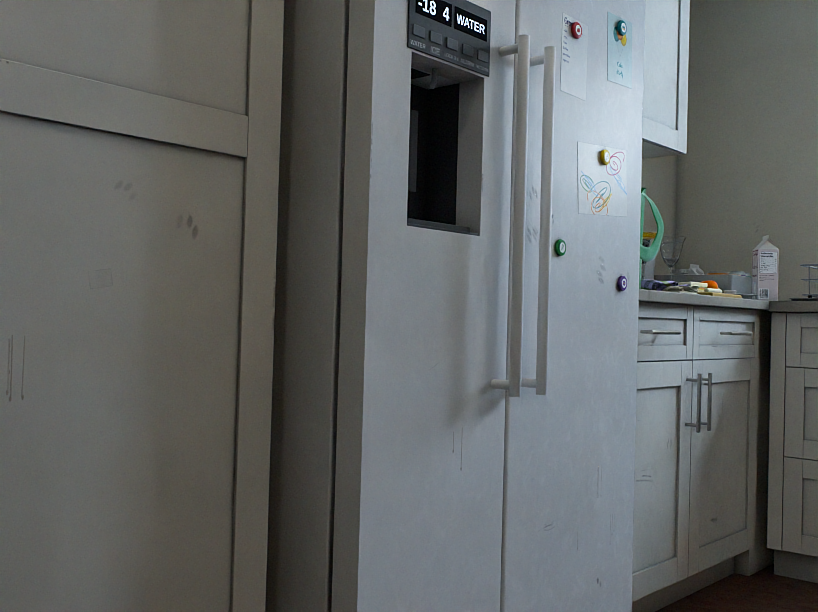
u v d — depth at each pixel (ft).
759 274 10.235
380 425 4.699
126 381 4.089
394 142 4.764
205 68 4.398
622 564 6.655
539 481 5.821
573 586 6.143
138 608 4.144
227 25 4.495
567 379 6.066
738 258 12.028
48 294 3.812
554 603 5.965
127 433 4.095
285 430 5.002
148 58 4.162
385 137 4.712
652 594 8.432
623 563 6.666
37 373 3.779
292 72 5.068
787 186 11.630
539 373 5.507
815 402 9.461
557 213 5.958
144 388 4.159
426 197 5.624
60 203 3.849
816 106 11.422
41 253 3.788
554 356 5.943
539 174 5.795
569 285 6.076
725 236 12.158
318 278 4.863
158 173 4.206
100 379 3.994
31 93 3.727
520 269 5.306
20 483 3.728
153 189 4.187
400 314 4.809
